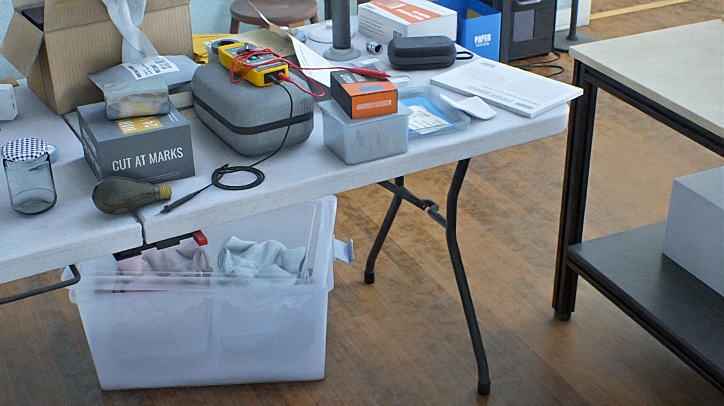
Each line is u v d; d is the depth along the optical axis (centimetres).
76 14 195.6
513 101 203.7
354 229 309.2
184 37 212.3
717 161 346.4
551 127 200.9
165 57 204.6
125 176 173.3
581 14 470.4
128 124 174.6
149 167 174.6
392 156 184.9
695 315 226.4
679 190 239.0
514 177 338.1
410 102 205.6
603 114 382.9
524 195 326.9
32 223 164.8
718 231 229.5
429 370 247.9
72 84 202.5
